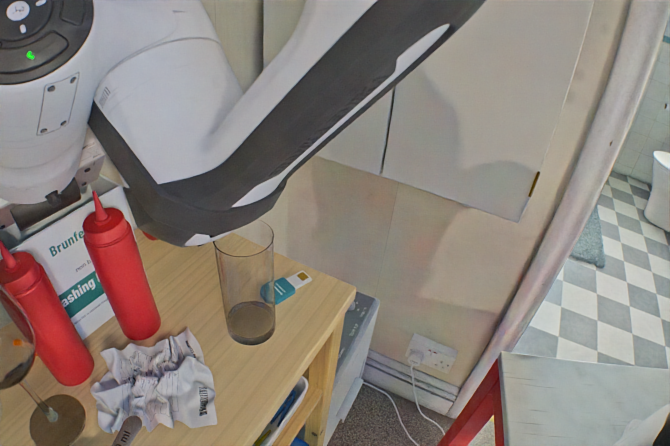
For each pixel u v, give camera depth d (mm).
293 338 488
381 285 1148
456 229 931
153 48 205
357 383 1173
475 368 1107
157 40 204
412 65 168
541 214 802
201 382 426
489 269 939
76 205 474
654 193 2303
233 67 752
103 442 354
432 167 719
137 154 210
